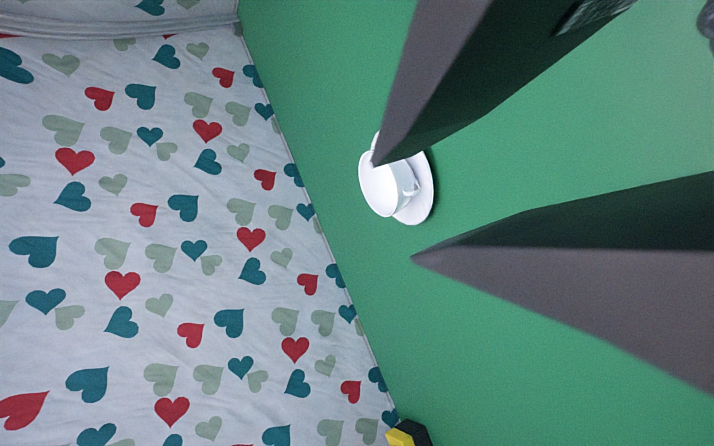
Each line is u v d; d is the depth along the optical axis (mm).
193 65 801
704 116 249
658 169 276
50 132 679
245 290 755
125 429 638
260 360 741
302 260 811
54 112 688
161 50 781
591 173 318
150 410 656
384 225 618
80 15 708
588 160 316
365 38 504
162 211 725
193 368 694
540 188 363
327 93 631
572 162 328
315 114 691
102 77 728
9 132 661
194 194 753
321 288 815
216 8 805
